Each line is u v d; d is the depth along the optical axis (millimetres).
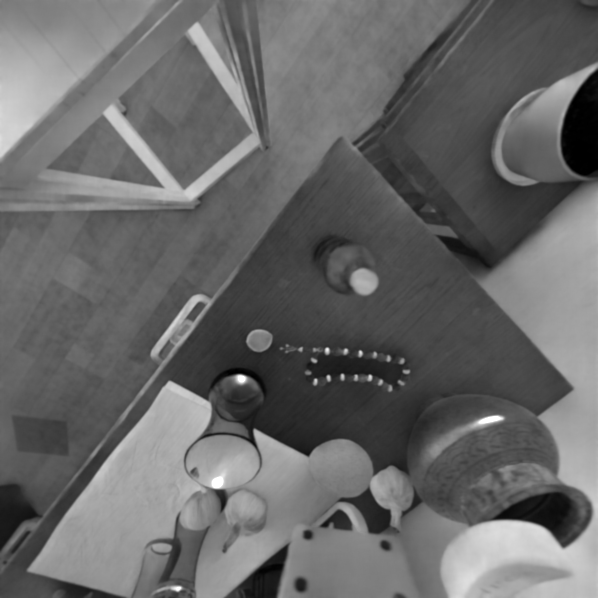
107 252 1015
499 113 437
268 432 321
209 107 876
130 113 866
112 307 1095
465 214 493
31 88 222
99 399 1250
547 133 354
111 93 259
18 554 364
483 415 240
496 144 437
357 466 287
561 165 358
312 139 933
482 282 590
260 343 248
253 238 1040
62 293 1058
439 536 373
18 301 1056
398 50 862
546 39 406
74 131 269
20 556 366
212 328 265
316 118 912
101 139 885
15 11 205
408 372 296
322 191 227
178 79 844
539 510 246
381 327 280
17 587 391
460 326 288
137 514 351
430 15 836
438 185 471
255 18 302
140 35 224
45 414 1257
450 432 242
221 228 1017
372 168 224
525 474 213
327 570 121
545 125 355
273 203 999
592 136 347
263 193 984
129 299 1088
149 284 1073
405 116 428
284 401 306
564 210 536
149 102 859
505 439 227
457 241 617
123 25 212
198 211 989
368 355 281
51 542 356
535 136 371
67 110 239
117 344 1156
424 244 251
